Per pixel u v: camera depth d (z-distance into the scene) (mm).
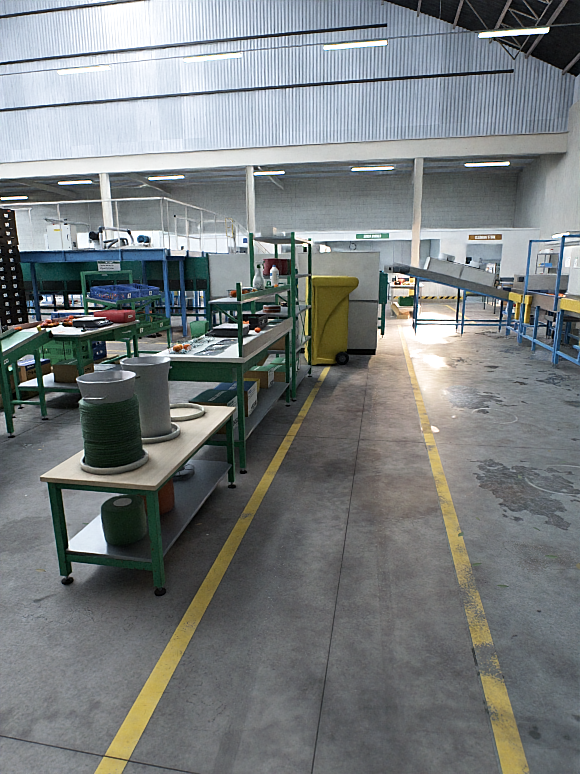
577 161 14905
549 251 16418
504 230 18572
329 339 7433
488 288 10001
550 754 1512
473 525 2871
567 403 5345
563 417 4861
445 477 3524
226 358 3411
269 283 4964
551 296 7341
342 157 17145
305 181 23406
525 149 16076
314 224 23801
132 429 2296
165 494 2651
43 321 5766
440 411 5104
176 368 3597
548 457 3863
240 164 17815
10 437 4433
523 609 2163
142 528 2414
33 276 10758
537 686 1763
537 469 3640
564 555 2561
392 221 23133
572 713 1652
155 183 22955
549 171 17466
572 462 3759
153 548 2232
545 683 1775
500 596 2252
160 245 21141
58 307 13152
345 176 22269
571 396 5625
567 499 3170
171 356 3482
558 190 16500
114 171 18589
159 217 25084
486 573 2422
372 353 8330
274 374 5571
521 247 18608
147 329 6951
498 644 1965
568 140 15692
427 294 19631
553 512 3007
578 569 2441
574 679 1789
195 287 10565
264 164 17580
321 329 7371
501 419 4821
